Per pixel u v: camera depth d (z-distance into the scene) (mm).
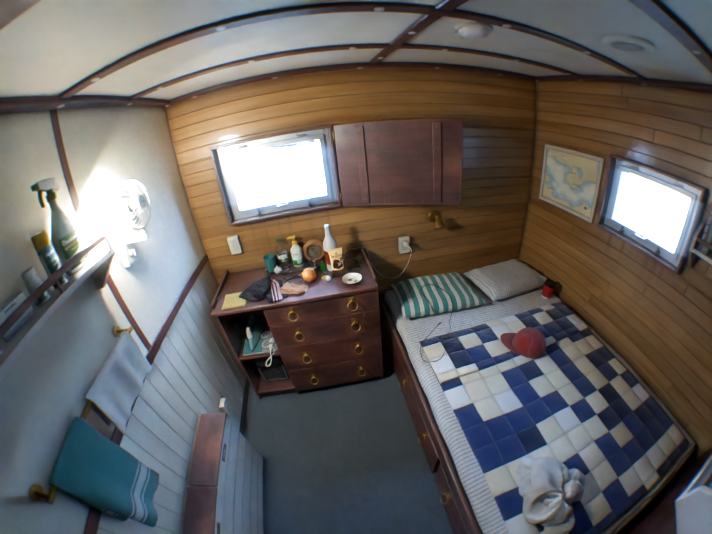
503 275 1765
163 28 367
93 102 551
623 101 832
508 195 1803
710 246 503
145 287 940
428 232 1842
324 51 915
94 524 303
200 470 849
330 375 1753
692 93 447
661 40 280
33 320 319
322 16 548
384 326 1993
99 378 518
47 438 307
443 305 1614
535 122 1552
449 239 1900
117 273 772
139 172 945
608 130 1000
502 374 1195
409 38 774
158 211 1102
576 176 1331
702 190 529
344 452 1438
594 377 1038
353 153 1391
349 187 1497
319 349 1614
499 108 1472
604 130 1027
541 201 1713
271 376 1819
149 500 495
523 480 706
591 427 828
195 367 1220
